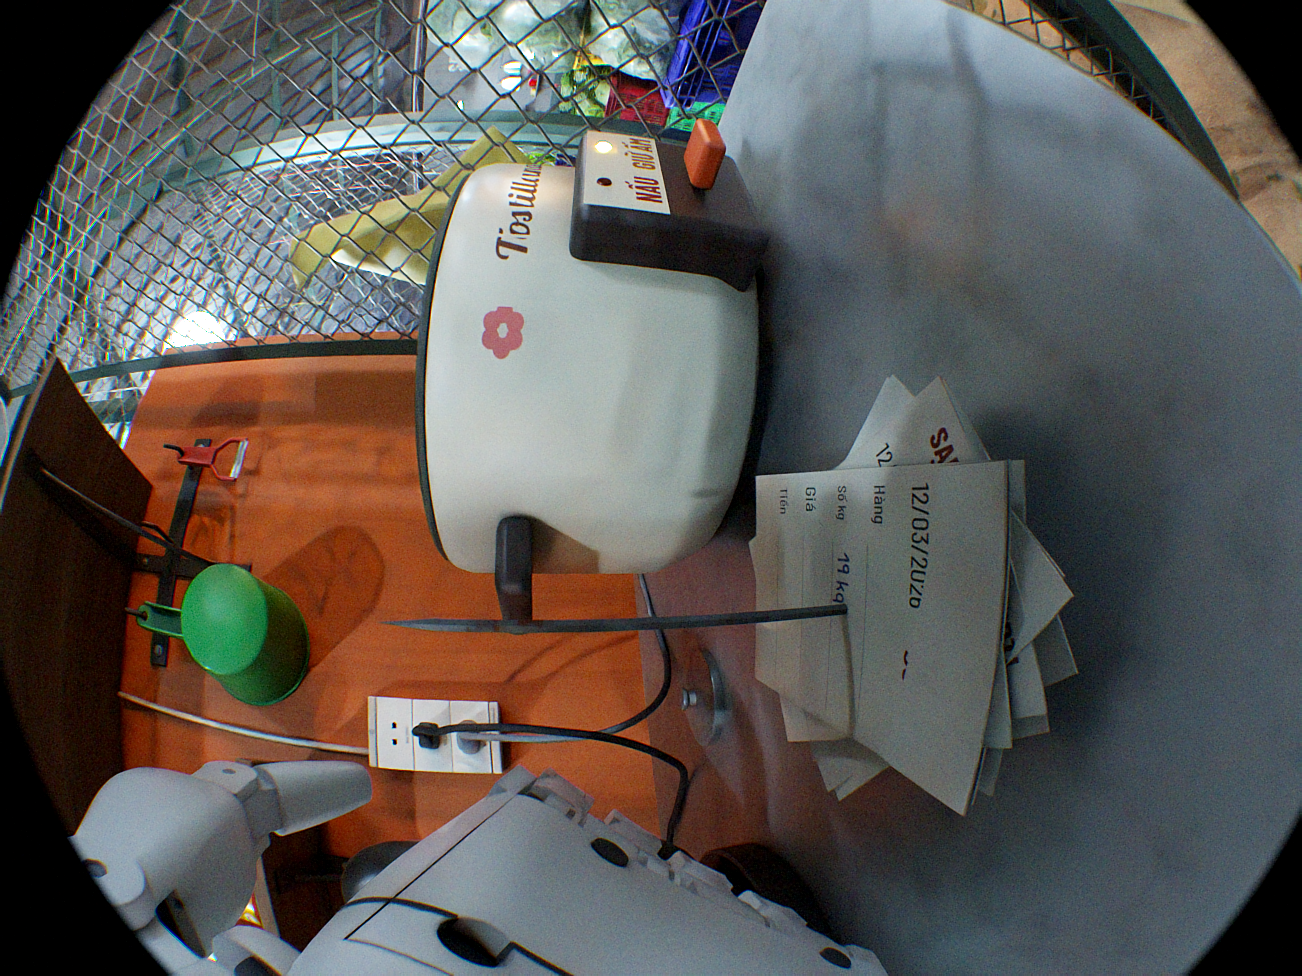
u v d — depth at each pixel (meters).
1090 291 0.084
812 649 0.149
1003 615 0.085
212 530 0.466
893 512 0.117
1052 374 0.098
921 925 0.112
